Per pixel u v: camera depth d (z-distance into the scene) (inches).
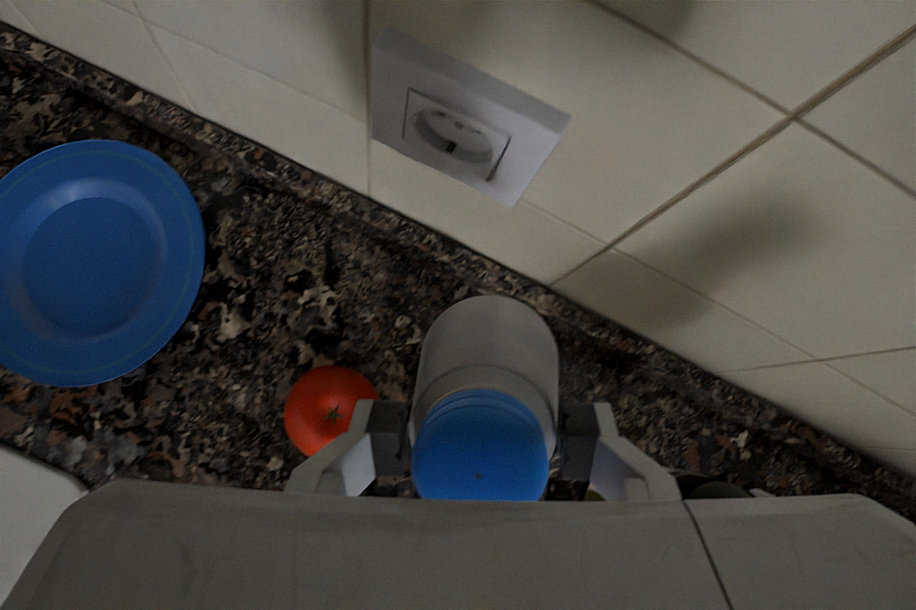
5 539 13.98
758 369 14.82
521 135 8.99
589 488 16.25
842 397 13.76
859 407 13.82
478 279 16.43
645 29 6.40
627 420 17.64
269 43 10.52
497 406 5.93
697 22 5.92
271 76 11.81
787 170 7.39
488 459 5.86
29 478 14.39
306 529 4.62
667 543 4.41
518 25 7.29
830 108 6.06
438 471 5.94
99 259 16.11
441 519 4.71
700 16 5.83
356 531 4.60
